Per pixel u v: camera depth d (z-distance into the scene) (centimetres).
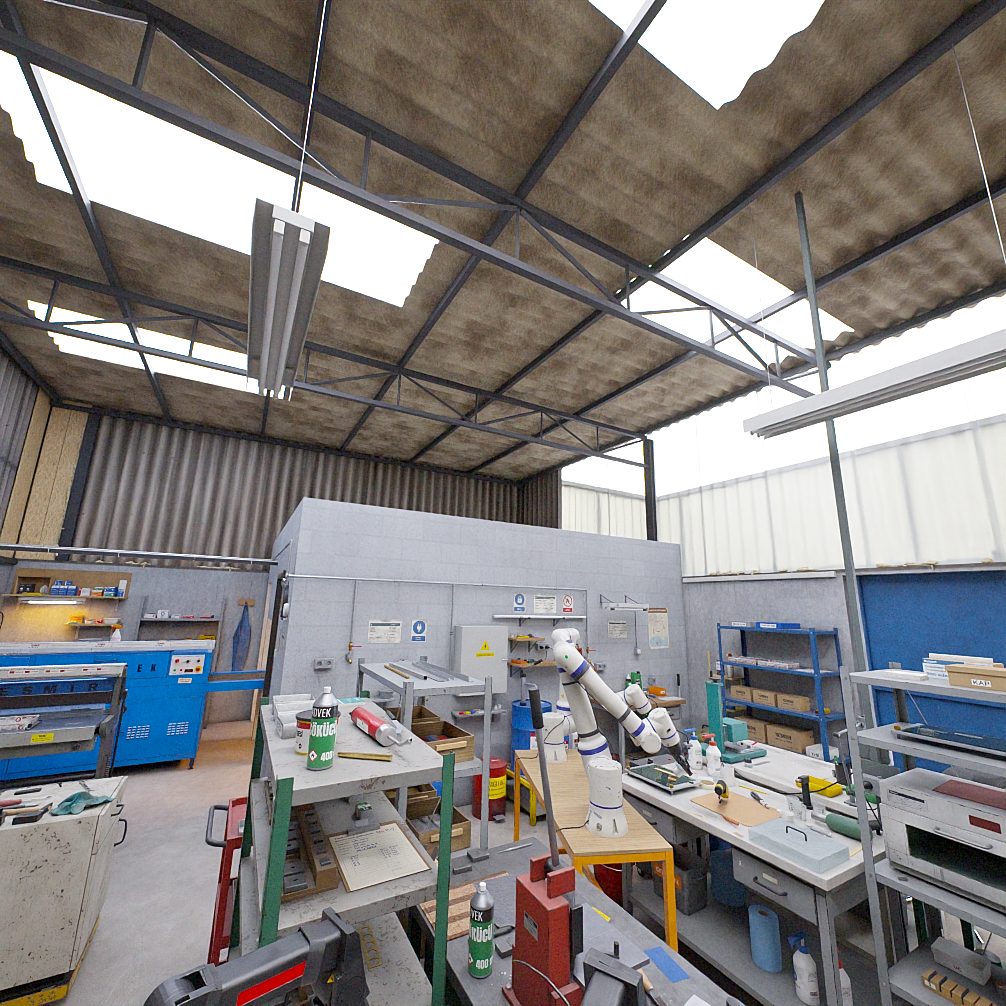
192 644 502.2
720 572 567.6
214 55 217.5
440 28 216.5
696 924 237.8
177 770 481.5
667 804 241.9
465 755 199.3
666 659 571.9
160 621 653.7
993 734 361.1
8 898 200.4
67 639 602.4
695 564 600.8
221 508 719.7
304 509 391.6
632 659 544.4
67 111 259.8
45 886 206.5
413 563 431.2
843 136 260.9
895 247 328.7
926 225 313.2
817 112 248.9
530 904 112.5
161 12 205.1
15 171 296.1
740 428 572.8
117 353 522.3
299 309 175.3
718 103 249.8
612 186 298.3
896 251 347.7
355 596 394.3
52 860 208.9
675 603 597.3
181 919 260.4
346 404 644.0
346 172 293.0
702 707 562.1
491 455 841.3
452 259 365.7
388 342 482.7
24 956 199.8
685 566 614.4
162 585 662.0
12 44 176.2
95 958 231.0
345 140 274.3
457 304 422.9
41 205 325.1
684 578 604.0
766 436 274.4
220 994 60.9
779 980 203.2
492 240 331.8
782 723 469.2
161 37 223.6
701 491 606.2
